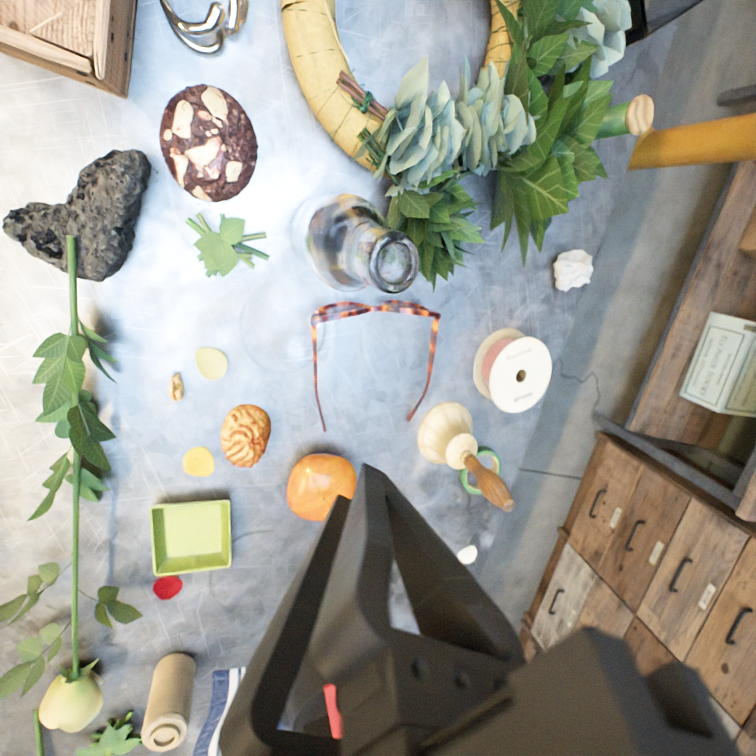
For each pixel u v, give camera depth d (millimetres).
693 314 1582
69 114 371
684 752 54
